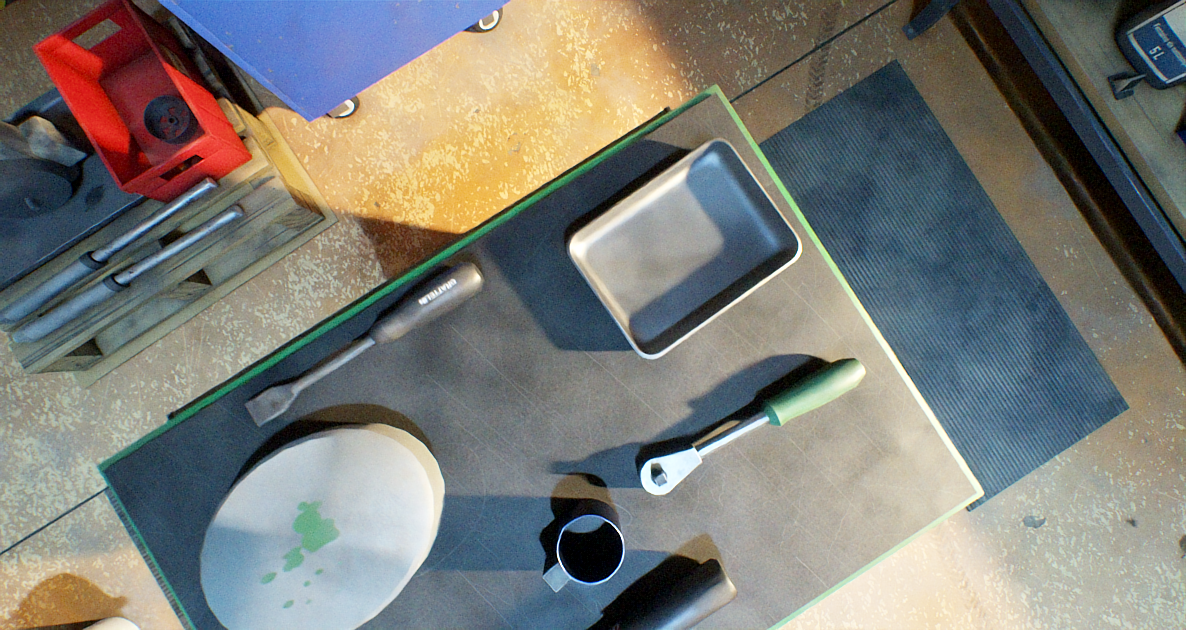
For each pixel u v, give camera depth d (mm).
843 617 1191
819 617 1191
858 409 355
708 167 359
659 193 357
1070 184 1236
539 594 349
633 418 354
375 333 336
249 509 321
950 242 1224
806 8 1252
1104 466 1208
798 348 357
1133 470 1208
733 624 349
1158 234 1044
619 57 1245
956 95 1244
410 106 1239
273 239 1203
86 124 972
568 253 339
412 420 354
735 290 351
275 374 355
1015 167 1237
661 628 319
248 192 1224
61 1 1247
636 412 355
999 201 1234
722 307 339
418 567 350
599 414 354
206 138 969
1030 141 1240
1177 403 1215
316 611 319
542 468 353
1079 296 1225
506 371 356
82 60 1040
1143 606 1195
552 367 356
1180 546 1200
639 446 354
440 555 350
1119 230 1232
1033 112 1243
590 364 356
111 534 1194
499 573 350
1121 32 1004
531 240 359
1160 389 1216
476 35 1245
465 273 331
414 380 355
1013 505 1203
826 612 1192
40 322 1043
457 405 354
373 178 1231
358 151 1234
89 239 1089
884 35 1250
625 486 352
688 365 356
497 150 1235
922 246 1223
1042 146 1240
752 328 357
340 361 344
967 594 1195
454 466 353
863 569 355
